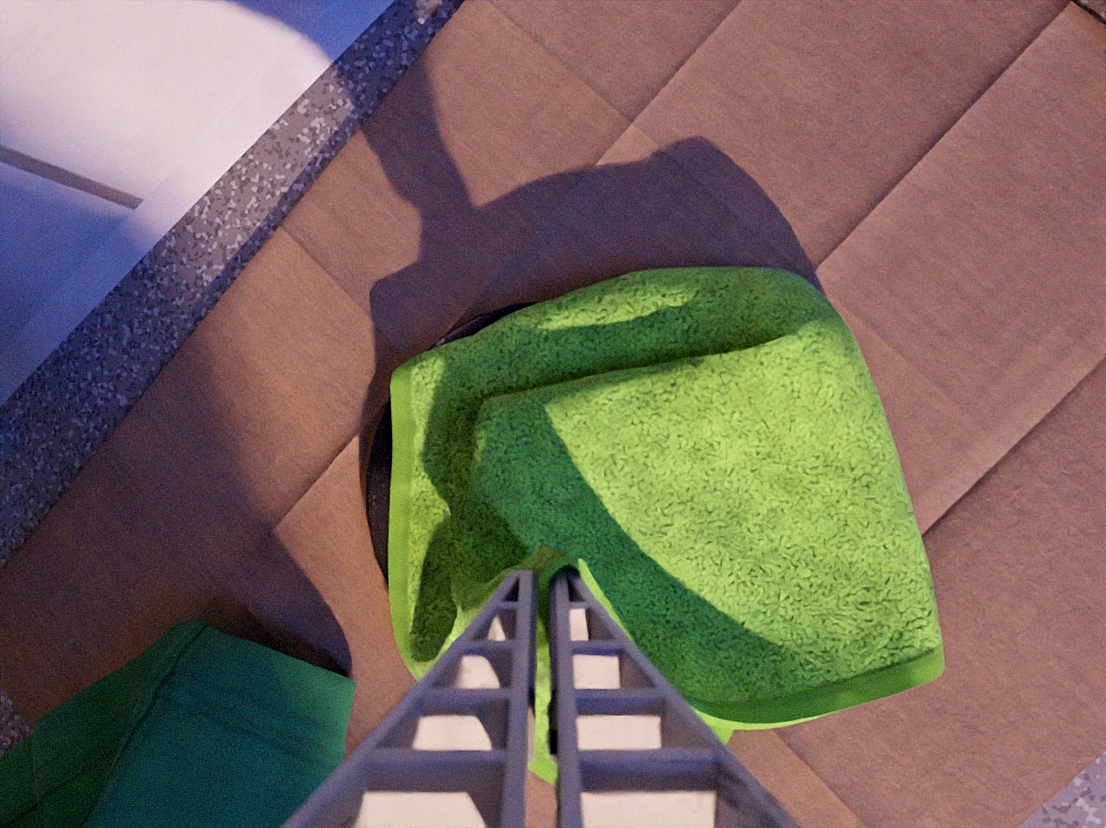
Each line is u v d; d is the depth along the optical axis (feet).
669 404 0.600
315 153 0.791
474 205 0.732
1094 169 0.607
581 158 0.709
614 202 0.700
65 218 0.766
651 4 0.698
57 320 0.850
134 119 0.726
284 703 0.701
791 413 0.589
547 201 0.715
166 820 0.660
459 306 0.733
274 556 0.772
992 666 0.613
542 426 0.611
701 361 0.590
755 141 0.672
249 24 0.724
